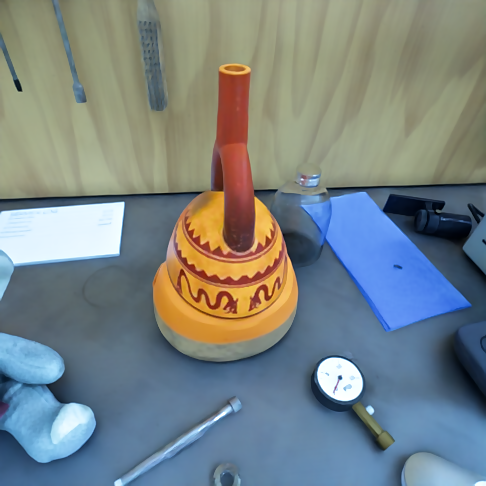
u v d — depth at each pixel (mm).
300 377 412
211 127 591
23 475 330
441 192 722
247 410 381
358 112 601
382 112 606
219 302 344
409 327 470
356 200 682
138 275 521
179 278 363
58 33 472
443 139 659
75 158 602
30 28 465
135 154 610
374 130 629
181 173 648
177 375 408
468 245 561
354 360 431
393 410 387
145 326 456
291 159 653
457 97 602
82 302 481
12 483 325
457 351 422
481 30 531
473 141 670
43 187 635
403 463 348
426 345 450
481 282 536
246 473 337
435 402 395
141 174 639
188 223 358
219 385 401
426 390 405
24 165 600
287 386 403
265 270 345
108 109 550
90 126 566
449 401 397
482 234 533
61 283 504
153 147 605
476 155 694
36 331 444
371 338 455
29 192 639
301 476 337
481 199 708
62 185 636
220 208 347
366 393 400
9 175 610
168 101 552
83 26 469
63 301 481
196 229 346
